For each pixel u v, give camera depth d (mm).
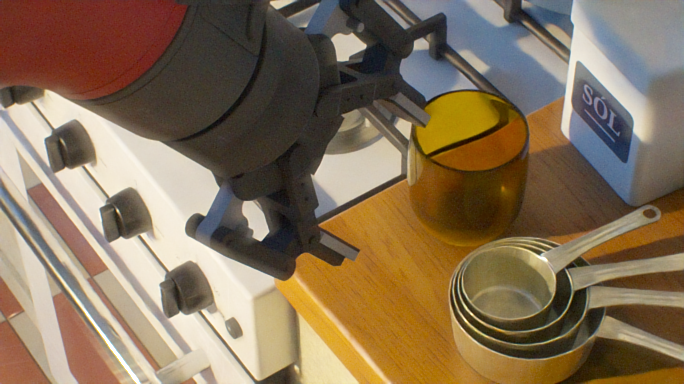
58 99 1297
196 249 1153
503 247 1007
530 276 1017
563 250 1000
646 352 999
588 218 1077
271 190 723
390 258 1056
